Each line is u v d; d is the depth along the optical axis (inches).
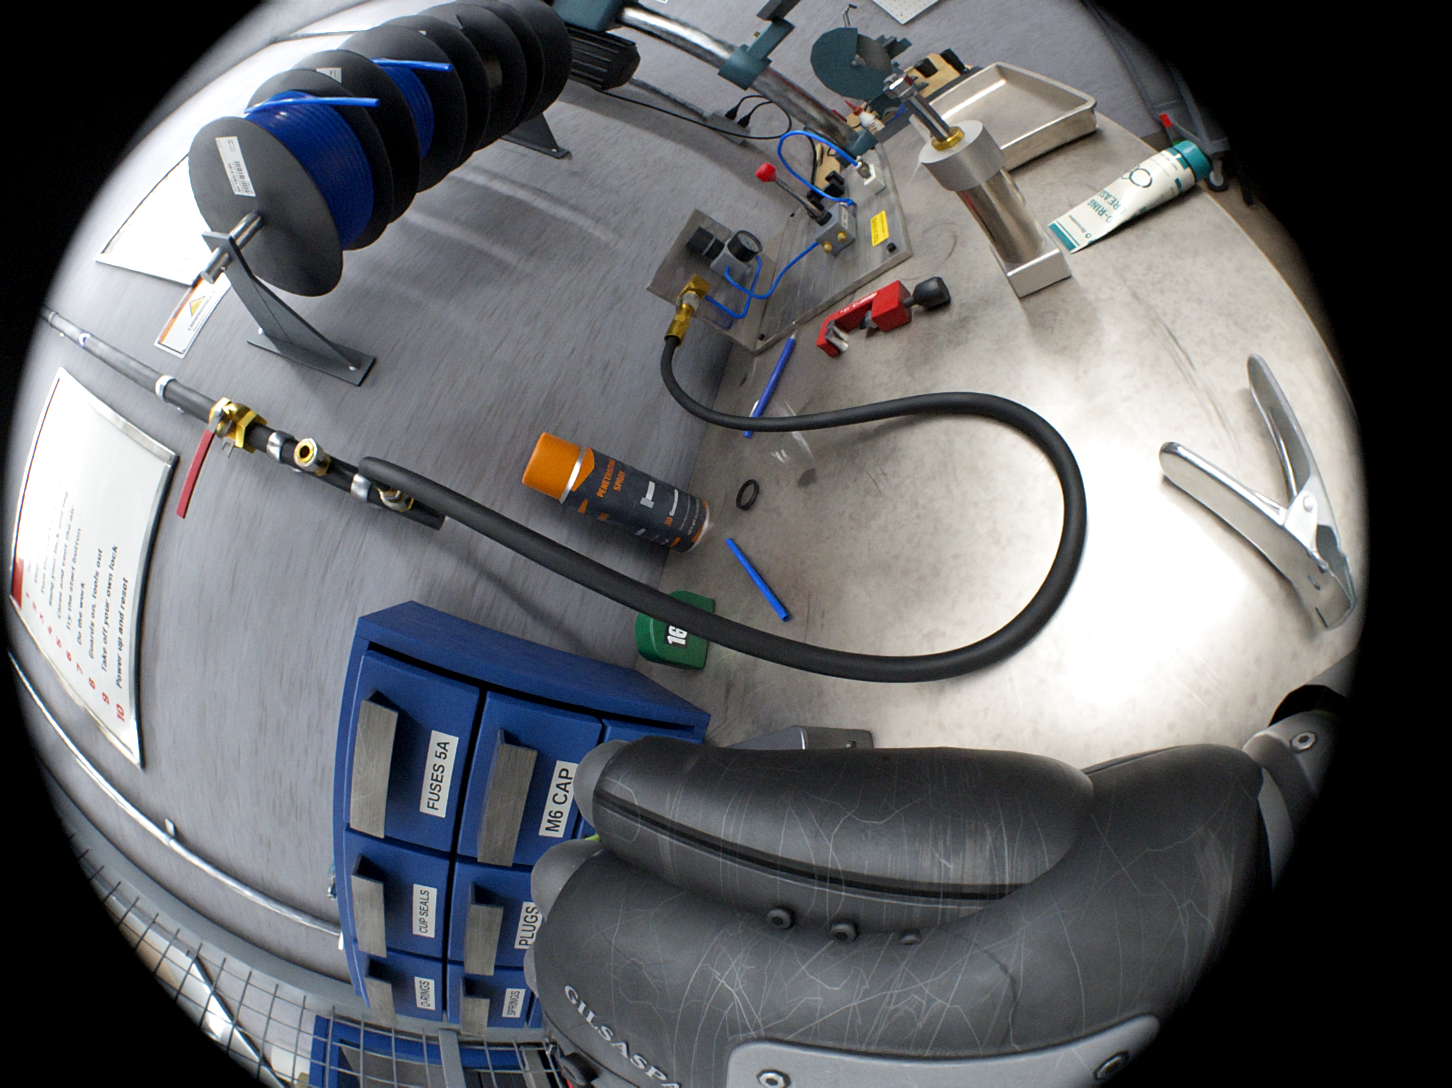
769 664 10.25
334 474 10.33
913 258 9.76
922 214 9.64
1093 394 4.22
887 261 10.52
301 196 4.45
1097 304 3.94
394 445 13.43
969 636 5.73
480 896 6.73
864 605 8.23
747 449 15.82
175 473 6.90
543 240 16.99
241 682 8.63
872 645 7.63
